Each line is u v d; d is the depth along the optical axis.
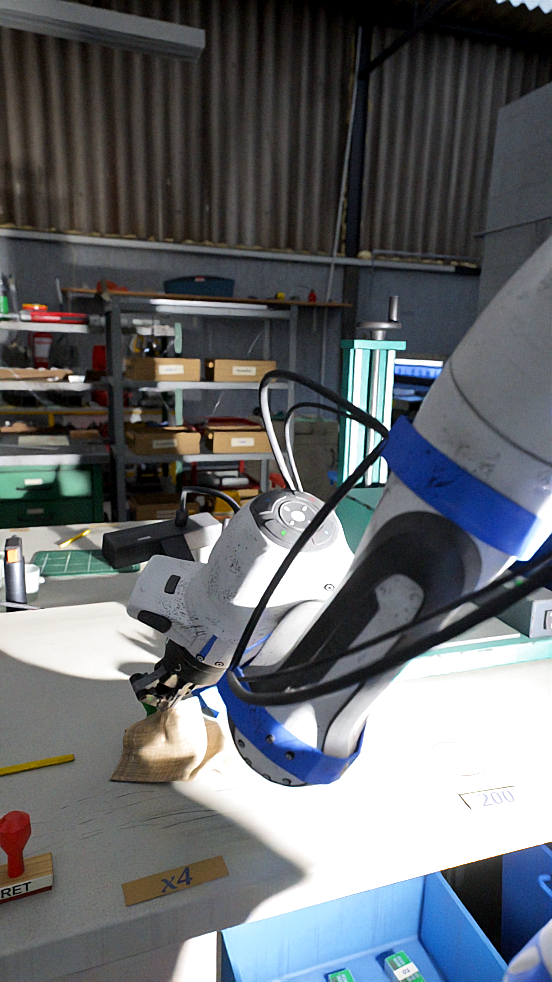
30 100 5.667
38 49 5.640
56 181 5.864
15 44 5.578
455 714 0.846
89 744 0.762
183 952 0.608
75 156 5.875
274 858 0.602
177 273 6.329
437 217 7.142
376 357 1.138
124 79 5.897
